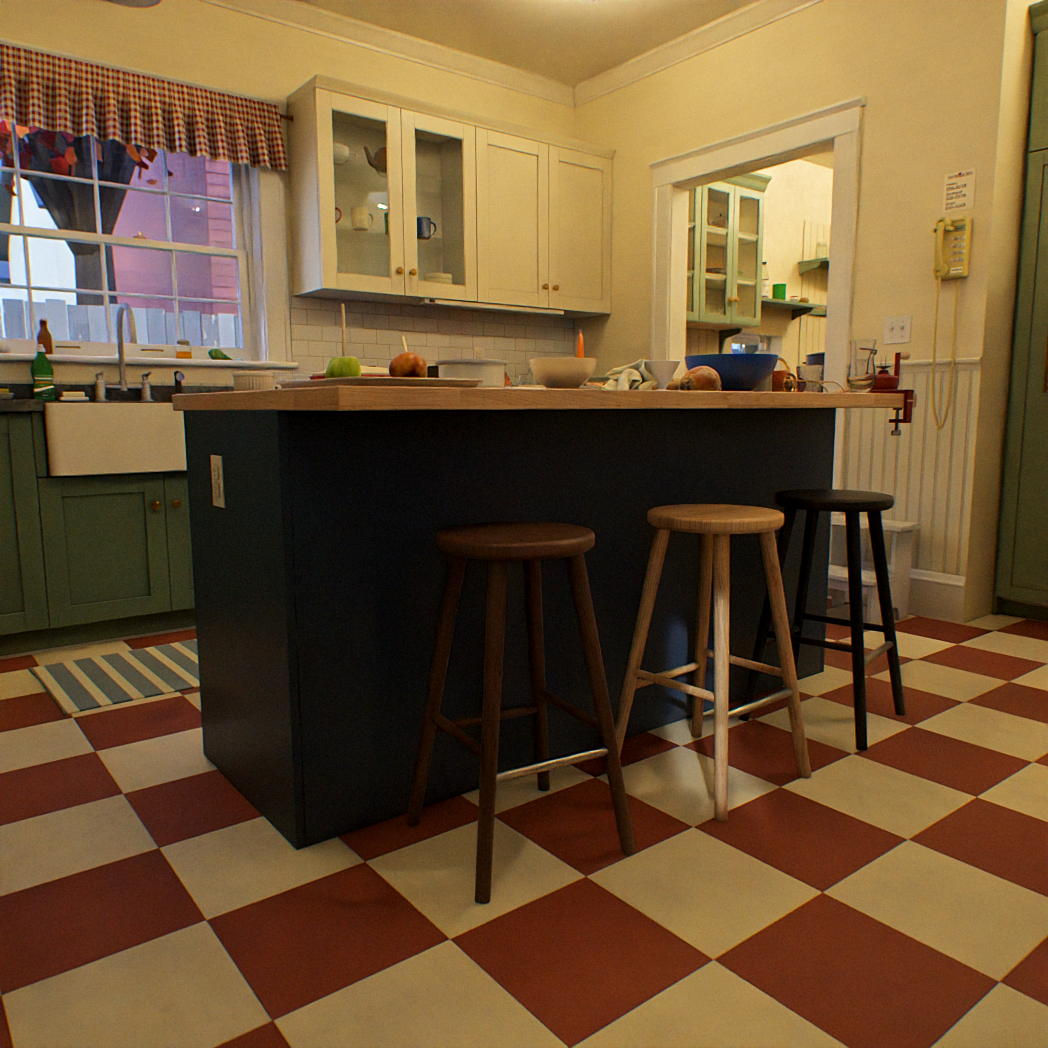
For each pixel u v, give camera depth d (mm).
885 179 3505
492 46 4307
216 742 2045
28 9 3259
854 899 1500
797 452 2571
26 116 3256
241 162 3728
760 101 3947
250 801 1878
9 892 1534
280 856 1653
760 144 3944
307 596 1631
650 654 2258
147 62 3533
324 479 1626
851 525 2173
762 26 3898
